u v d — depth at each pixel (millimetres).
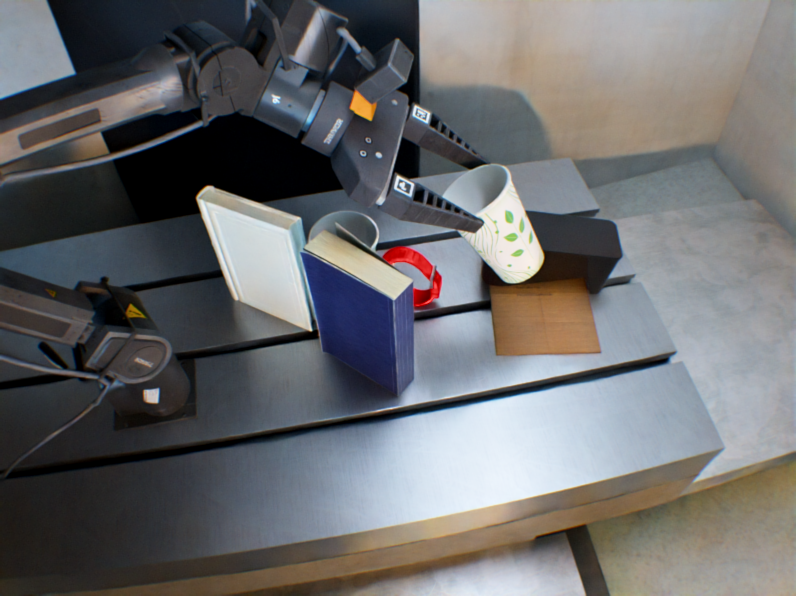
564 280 787
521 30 1079
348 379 713
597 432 659
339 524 609
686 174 1406
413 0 977
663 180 1410
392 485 633
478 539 708
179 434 676
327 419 683
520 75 1157
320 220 719
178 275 821
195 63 446
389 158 544
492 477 633
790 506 937
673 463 636
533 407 682
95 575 594
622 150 1358
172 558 589
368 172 527
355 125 545
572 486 623
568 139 1306
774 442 786
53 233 1237
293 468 648
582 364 713
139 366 589
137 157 1112
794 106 1102
